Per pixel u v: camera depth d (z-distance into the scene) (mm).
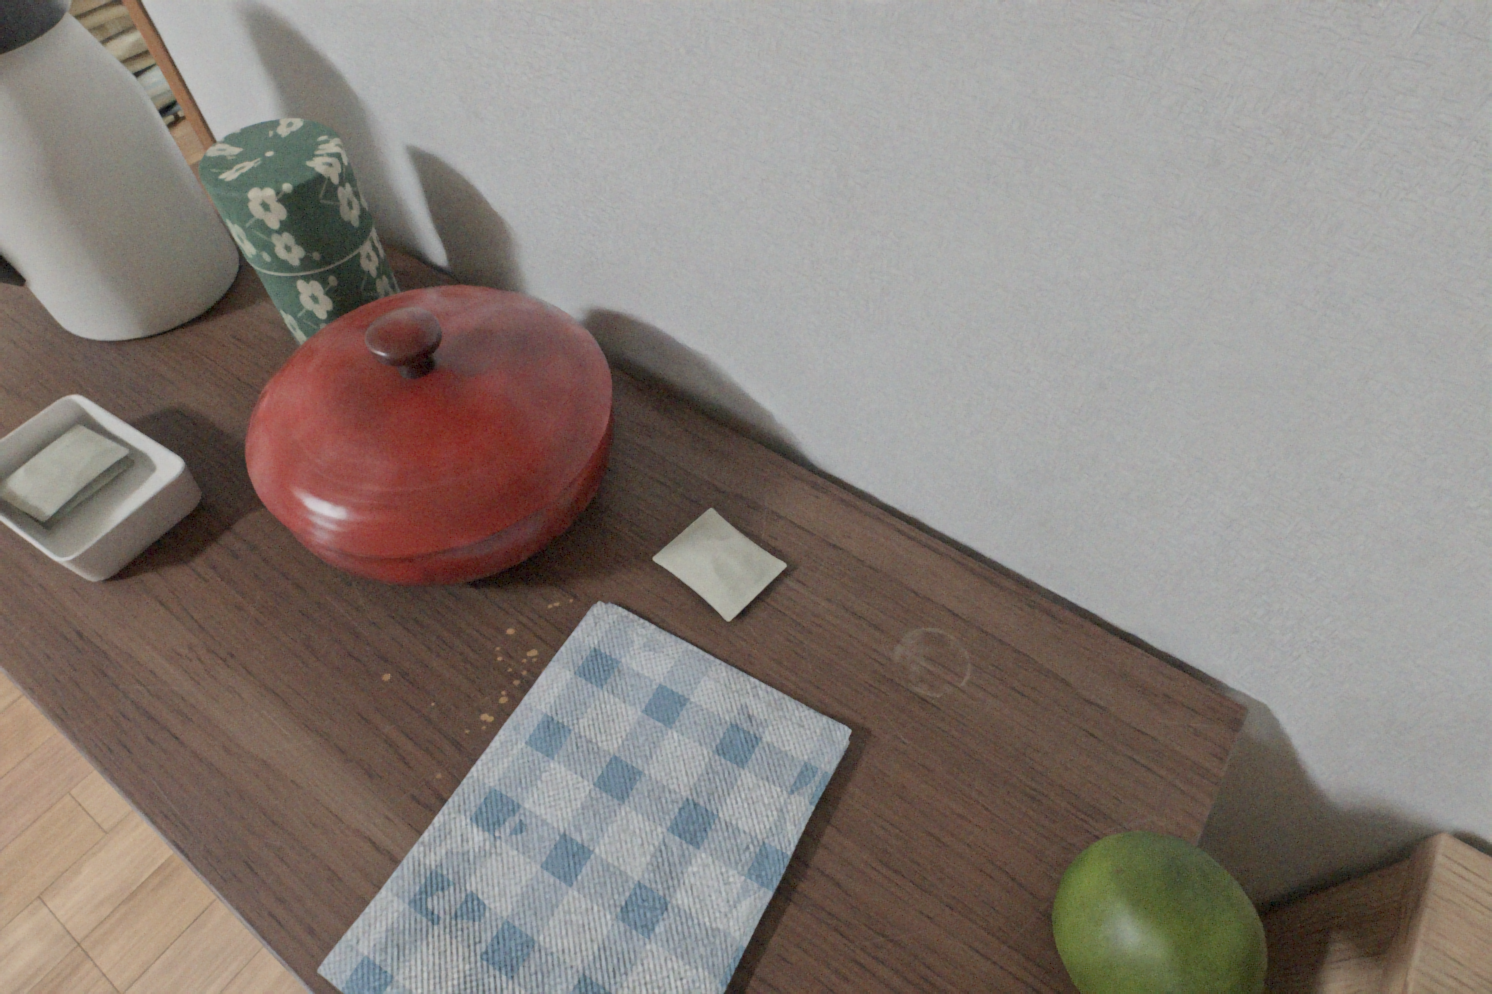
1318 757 426
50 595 455
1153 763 396
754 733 402
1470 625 326
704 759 395
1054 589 460
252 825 384
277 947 354
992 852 374
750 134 374
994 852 374
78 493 481
